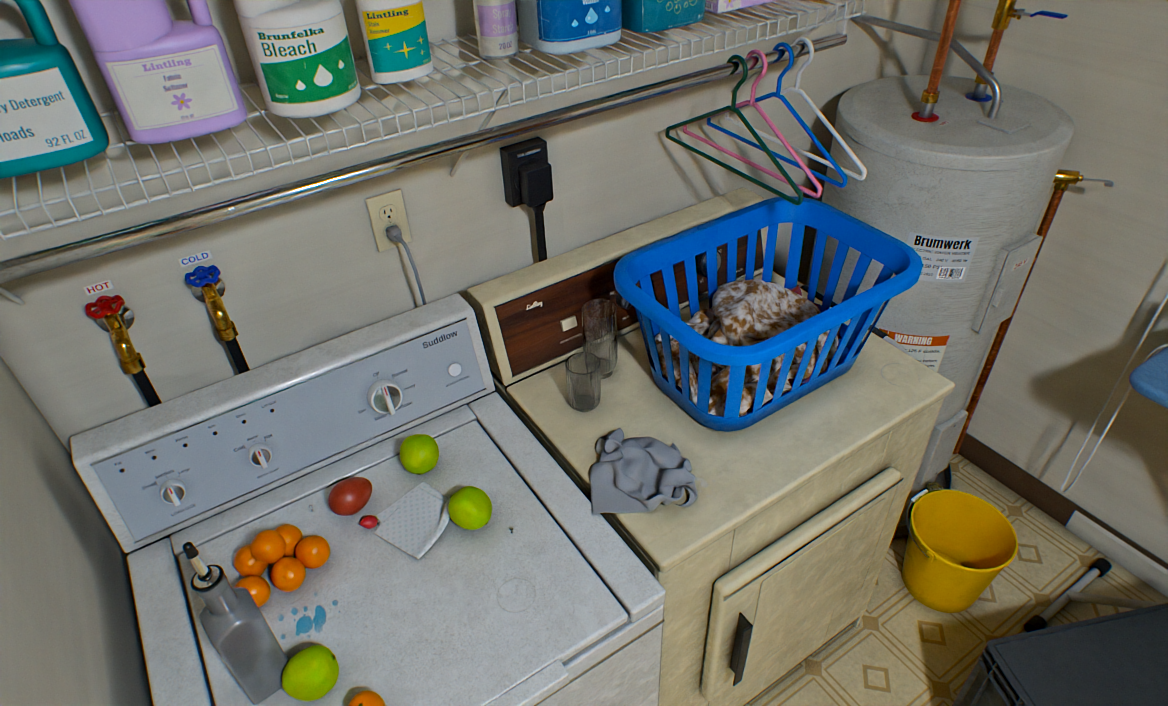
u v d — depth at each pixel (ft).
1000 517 6.620
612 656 3.647
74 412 4.174
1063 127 5.288
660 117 5.468
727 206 5.491
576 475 4.298
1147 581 6.924
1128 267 6.062
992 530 6.728
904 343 6.061
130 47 2.904
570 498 4.083
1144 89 5.519
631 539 3.947
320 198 4.335
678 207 6.070
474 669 3.328
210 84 3.109
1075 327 6.619
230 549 3.890
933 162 5.116
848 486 4.681
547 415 4.608
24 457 3.492
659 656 3.975
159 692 3.293
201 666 3.398
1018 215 5.357
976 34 6.398
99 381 4.162
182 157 3.809
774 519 4.295
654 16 4.105
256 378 4.114
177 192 2.983
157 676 3.352
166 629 3.535
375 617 3.549
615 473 4.103
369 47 3.533
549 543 3.854
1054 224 6.436
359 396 4.328
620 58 3.873
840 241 4.826
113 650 3.550
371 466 4.341
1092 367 6.625
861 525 4.824
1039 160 5.079
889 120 5.471
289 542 3.756
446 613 3.554
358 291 4.799
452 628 3.491
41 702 2.594
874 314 4.427
